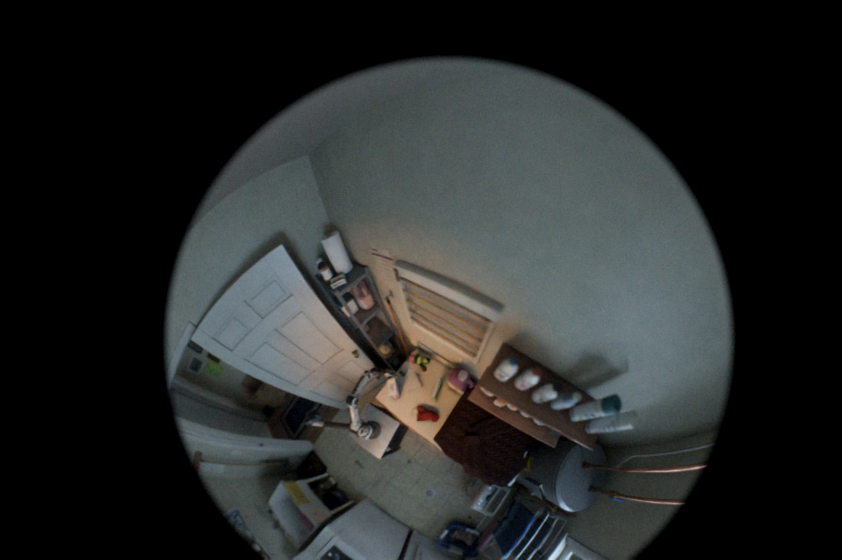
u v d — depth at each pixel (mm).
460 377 1018
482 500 1029
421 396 1225
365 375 1005
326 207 635
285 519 475
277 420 1627
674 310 152
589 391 560
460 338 846
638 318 249
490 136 167
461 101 105
